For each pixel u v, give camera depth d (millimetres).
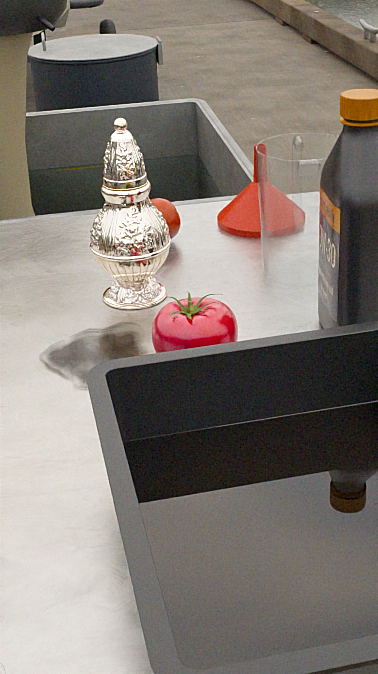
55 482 691
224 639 532
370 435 707
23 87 1787
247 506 639
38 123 2183
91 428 754
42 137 2199
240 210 1116
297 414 738
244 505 640
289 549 597
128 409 705
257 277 1001
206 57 6163
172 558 596
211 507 640
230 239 1102
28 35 1739
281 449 697
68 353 867
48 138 2203
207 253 1068
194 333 787
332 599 556
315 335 718
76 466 708
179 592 568
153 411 711
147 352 864
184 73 5755
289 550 597
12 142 1821
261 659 435
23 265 1064
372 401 748
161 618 461
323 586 566
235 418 728
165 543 609
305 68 5705
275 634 534
